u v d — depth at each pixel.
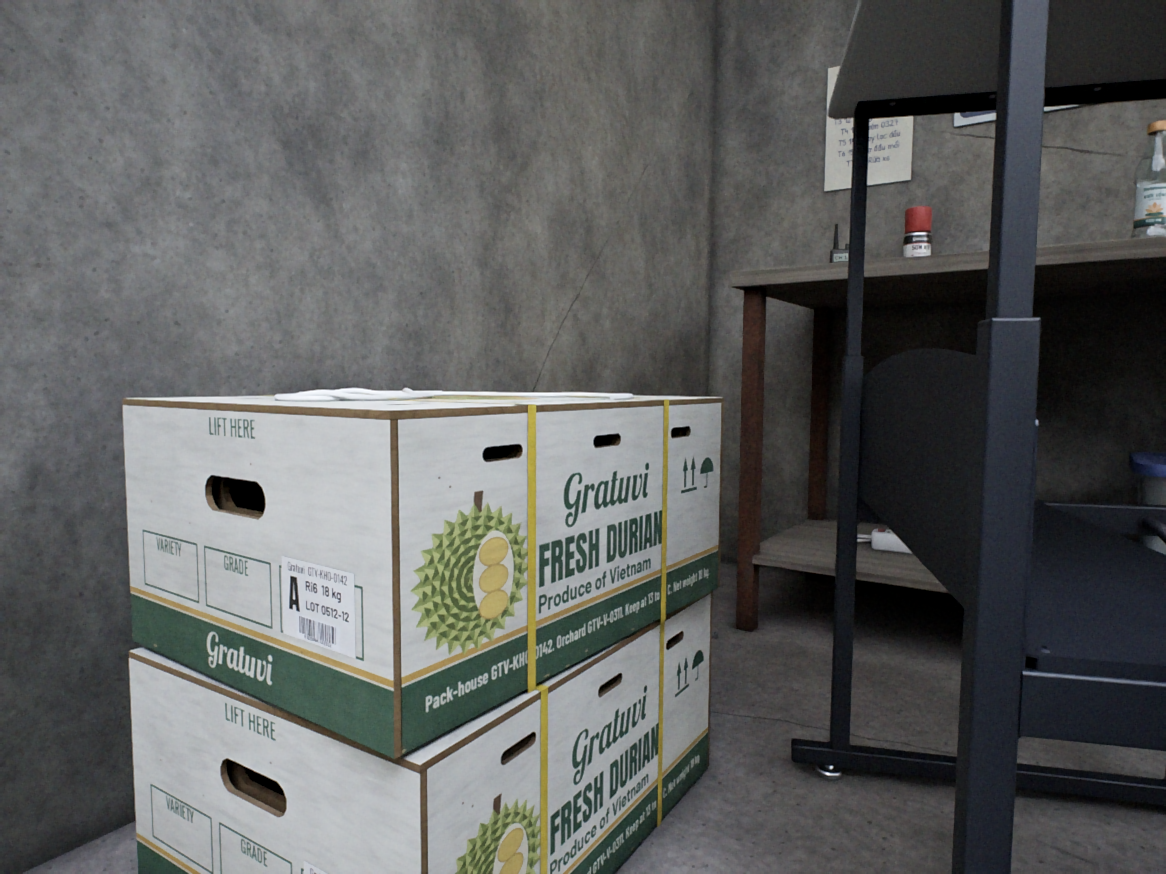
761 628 1.719
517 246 1.538
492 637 0.660
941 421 0.598
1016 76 0.391
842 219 2.089
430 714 0.602
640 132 1.926
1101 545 0.687
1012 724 0.413
